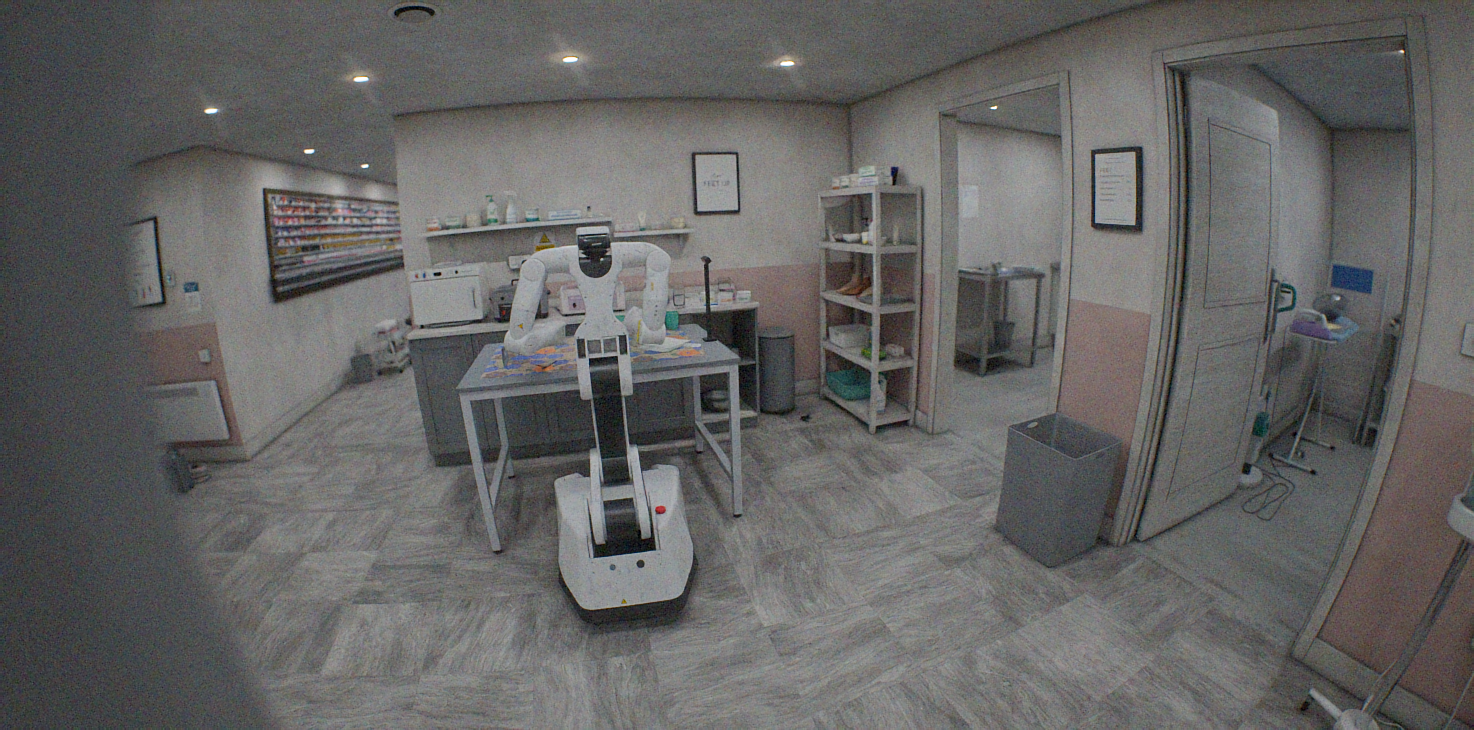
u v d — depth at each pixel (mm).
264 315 3355
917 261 3185
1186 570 1560
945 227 2967
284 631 1461
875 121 3522
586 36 2137
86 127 86
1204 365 1681
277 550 1966
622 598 1697
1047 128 4375
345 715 1165
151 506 114
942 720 1220
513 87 2831
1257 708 825
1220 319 1656
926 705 1287
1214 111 1461
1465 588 410
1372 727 471
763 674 1492
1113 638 1357
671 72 2848
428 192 3175
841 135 3871
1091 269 1969
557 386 2104
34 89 60
